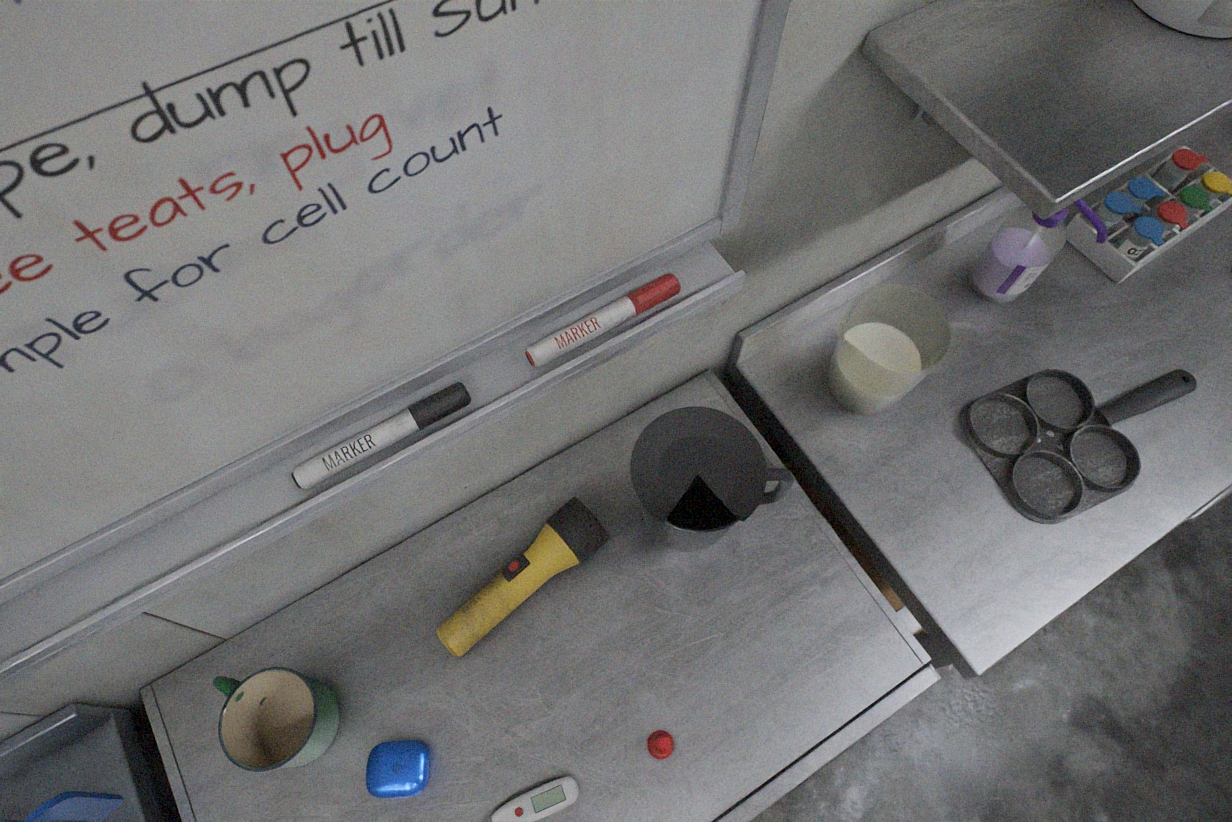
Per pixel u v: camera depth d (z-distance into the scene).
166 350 0.421
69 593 0.517
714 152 0.561
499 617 0.794
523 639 0.813
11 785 0.749
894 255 0.967
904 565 0.852
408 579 0.841
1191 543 1.784
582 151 0.479
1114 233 1.010
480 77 0.390
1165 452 0.915
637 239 0.598
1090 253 1.032
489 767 0.759
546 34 0.392
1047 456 0.901
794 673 0.800
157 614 0.689
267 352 0.468
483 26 0.367
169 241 0.367
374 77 0.357
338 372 0.523
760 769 0.760
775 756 0.765
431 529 0.866
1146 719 1.615
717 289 0.617
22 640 0.504
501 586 0.796
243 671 0.797
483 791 0.750
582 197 0.517
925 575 0.847
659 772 0.758
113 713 0.782
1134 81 0.545
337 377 0.527
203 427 0.491
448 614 0.824
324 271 0.439
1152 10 0.570
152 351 0.416
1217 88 0.543
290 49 0.324
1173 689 1.642
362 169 0.396
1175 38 0.565
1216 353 0.976
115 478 0.483
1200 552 1.775
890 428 0.926
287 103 0.343
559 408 0.813
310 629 0.816
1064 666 1.661
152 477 0.503
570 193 0.506
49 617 0.510
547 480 0.893
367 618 0.822
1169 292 1.017
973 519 0.876
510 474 0.886
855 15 0.549
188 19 0.293
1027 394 0.929
